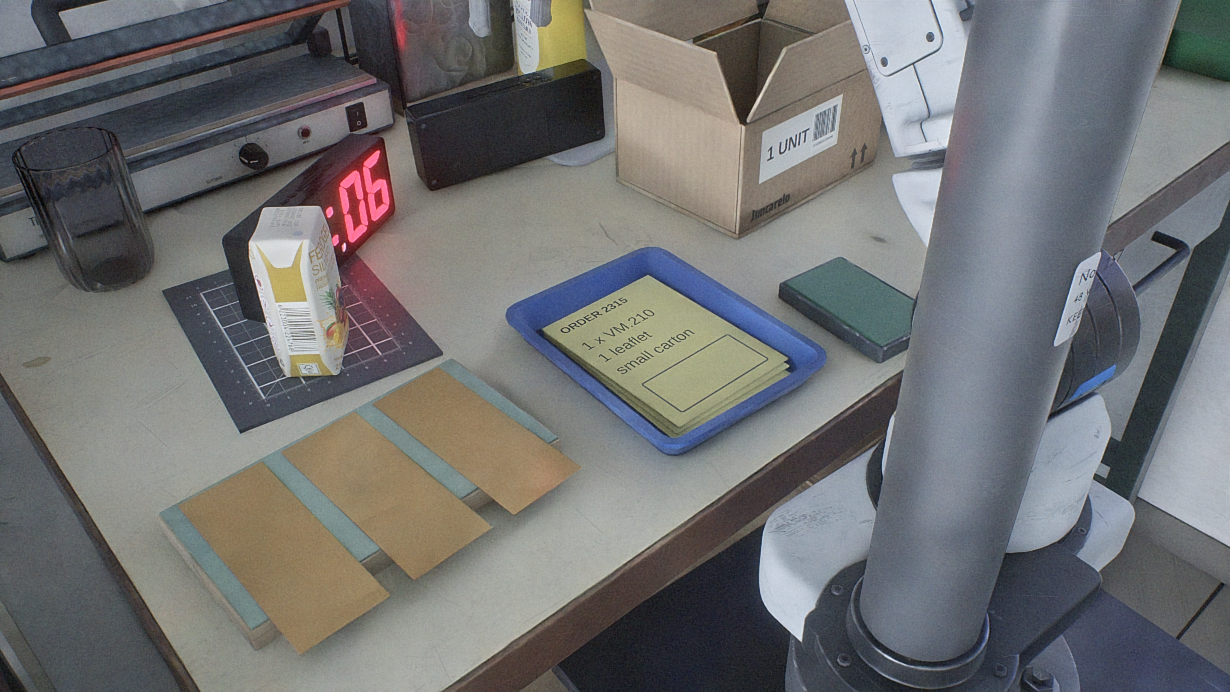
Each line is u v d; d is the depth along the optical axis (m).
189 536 0.511
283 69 0.921
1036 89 0.274
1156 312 1.467
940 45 0.422
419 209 0.805
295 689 0.456
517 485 0.534
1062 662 0.605
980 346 0.326
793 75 0.685
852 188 0.819
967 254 0.313
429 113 0.793
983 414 0.341
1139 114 0.283
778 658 0.665
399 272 0.731
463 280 0.721
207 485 0.561
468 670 0.462
